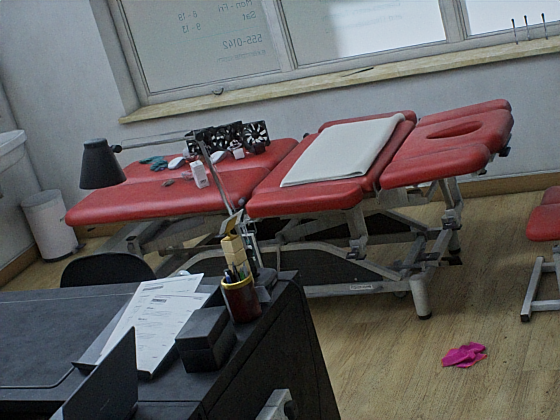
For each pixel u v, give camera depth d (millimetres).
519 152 4595
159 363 2317
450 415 3078
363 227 3612
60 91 5460
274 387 2478
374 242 4291
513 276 3867
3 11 5368
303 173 3694
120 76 5341
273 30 4983
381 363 3509
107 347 2463
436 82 4600
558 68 4348
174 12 5187
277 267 3952
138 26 5309
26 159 5743
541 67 4376
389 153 3754
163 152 5375
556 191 3679
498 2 4514
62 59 5359
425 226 4168
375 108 4779
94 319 2735
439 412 3112
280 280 2637
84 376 2412
